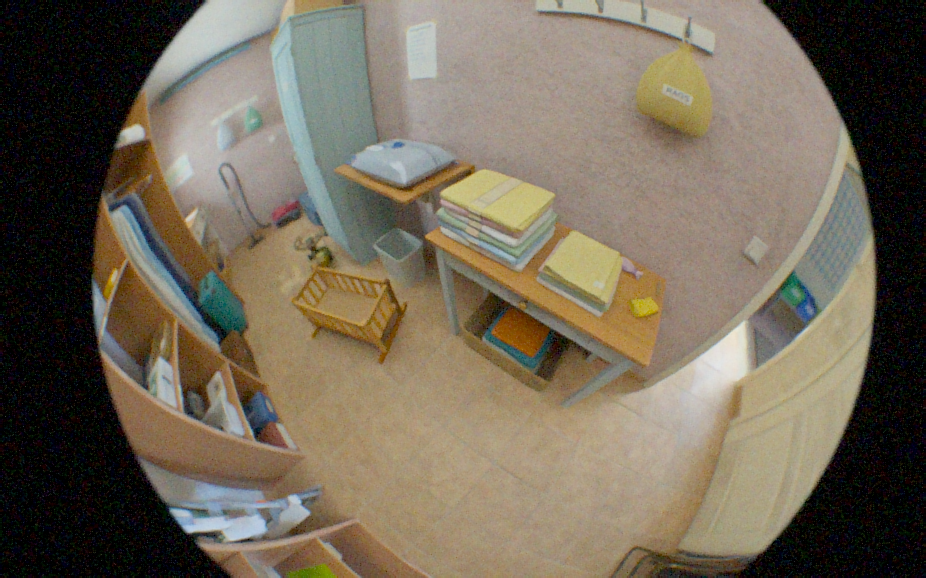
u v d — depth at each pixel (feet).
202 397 1.860
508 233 2.251
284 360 4.085
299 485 2.382
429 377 4.221
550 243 2.874
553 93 2.087
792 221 0.913
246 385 3.028
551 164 2.731
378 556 1.744
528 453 3.321
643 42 1.111
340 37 2.273
